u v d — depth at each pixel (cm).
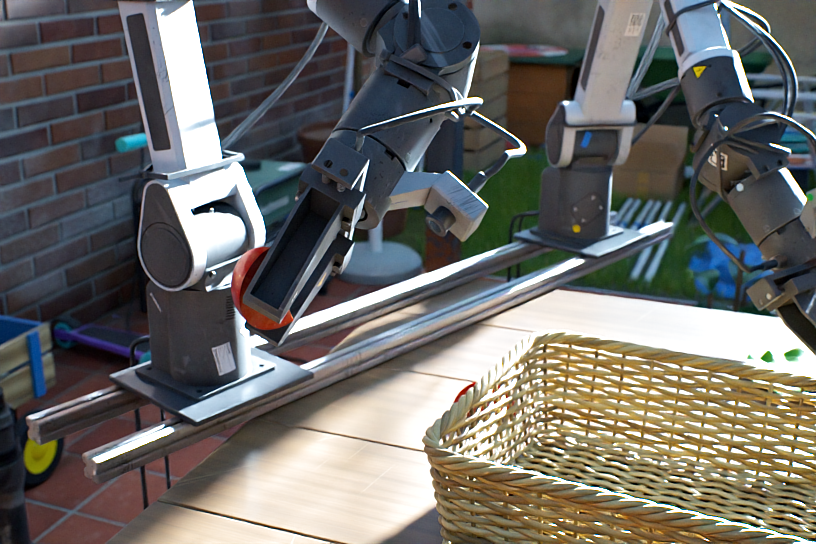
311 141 381.3
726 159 87.5
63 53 280.1
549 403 81.2
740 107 88.0
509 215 412.9
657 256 366.9
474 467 59.9
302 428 83.2
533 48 586.4
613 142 122.8
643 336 102.6
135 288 326.5
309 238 58.9
